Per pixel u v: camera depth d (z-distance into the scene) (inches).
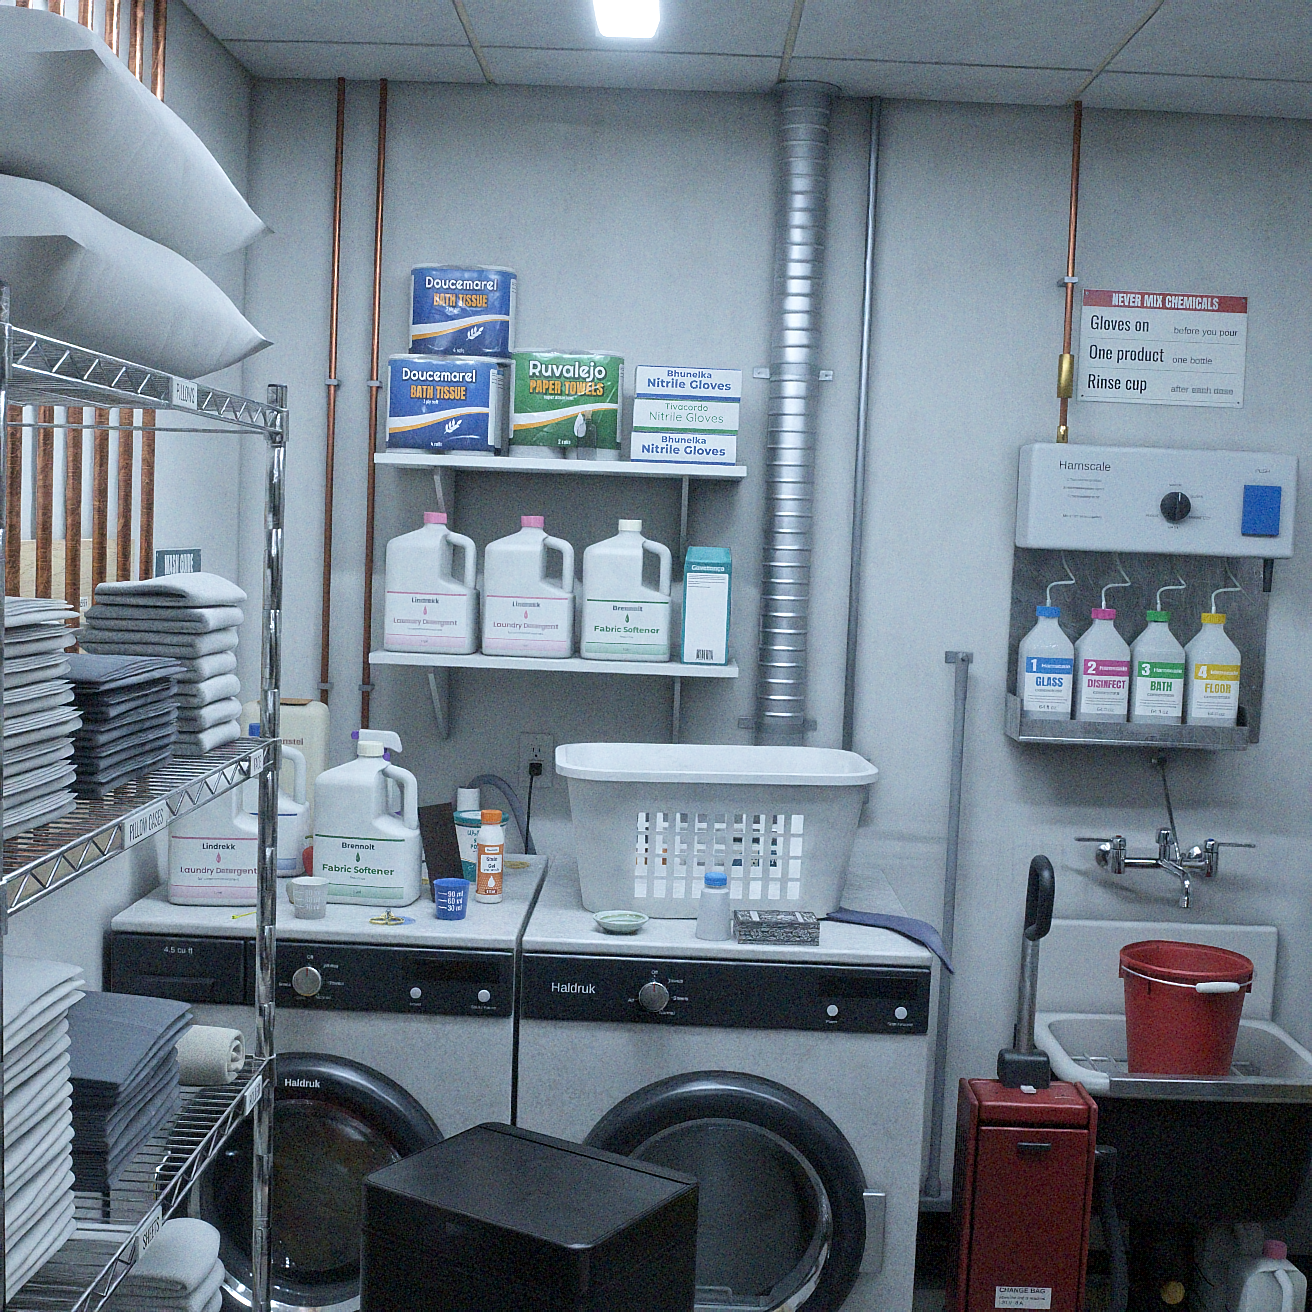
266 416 81.47
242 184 138.91
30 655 57.00
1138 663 137.70
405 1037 111.65
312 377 142.02
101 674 63.45
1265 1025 141.05
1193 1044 129.80
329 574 141.87
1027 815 144.06
